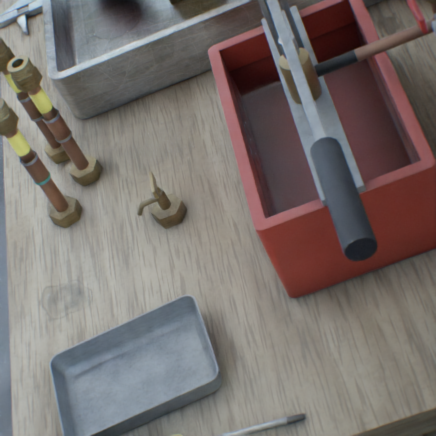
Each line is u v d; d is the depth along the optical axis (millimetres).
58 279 1166
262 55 1152
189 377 1014
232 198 1148
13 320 1151
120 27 1405
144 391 1023
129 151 1259
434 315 961
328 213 950
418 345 948
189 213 1157
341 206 810
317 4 1127
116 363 1058
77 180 1249
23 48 1480
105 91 1296
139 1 1427
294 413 950
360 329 981
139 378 1036
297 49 986
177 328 1058
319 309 1012
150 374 1034
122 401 1025
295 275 1003
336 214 811
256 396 976
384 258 1004
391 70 1022
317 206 945
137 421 987
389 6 1255
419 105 1135
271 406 963
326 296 1019
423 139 950
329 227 963
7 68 1134
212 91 1273
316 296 1023
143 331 1062
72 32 1436
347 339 979
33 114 1242
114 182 1234
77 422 1027
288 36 969
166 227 1153
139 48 1258
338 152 853
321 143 860
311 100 904
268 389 976
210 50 1143
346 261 999
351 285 1016
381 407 922
